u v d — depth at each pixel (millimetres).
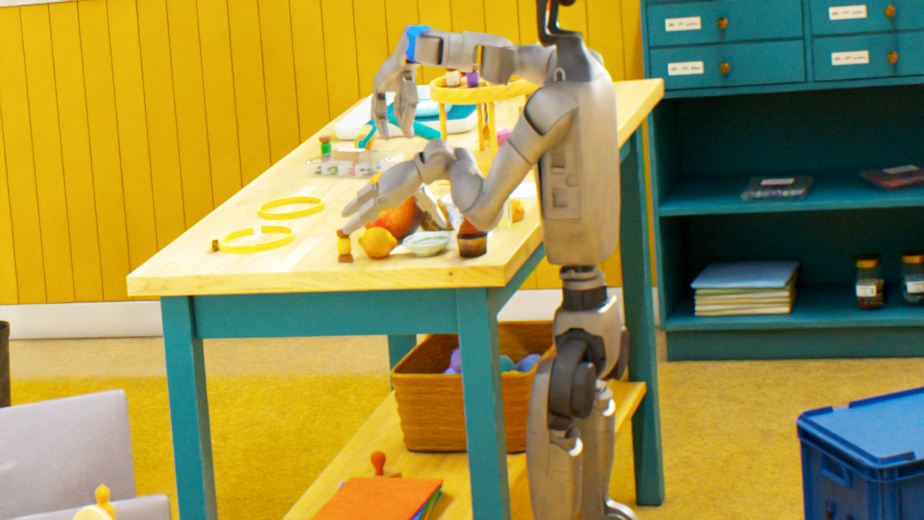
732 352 7518
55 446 4911
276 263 5111
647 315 6379
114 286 8705
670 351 7592
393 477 5924
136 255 8655
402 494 5736
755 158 7748
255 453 7300
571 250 4858
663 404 7213
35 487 4876
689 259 7874
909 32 7161
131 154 8607
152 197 8599
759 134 7732
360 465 6091
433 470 5983
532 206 5274
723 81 7382
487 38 5069
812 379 7242
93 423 4946
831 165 7660
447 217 5156
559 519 4867
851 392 7084
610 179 4880
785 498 6367
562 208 4830
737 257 7814
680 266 7810
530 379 5983
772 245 7766
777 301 7490
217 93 8448
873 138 7599
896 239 7616
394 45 8178
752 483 6502
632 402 6264
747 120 7741
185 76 8485
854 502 5534
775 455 6679
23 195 8794
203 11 8425
